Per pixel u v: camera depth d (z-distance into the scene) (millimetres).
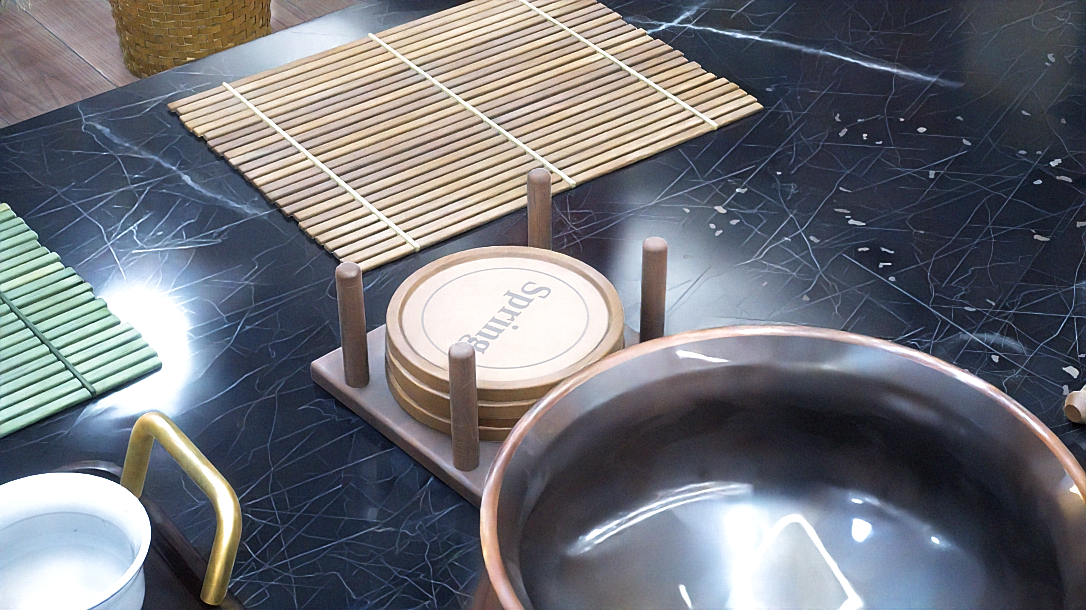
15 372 631
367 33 826
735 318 657
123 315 660
